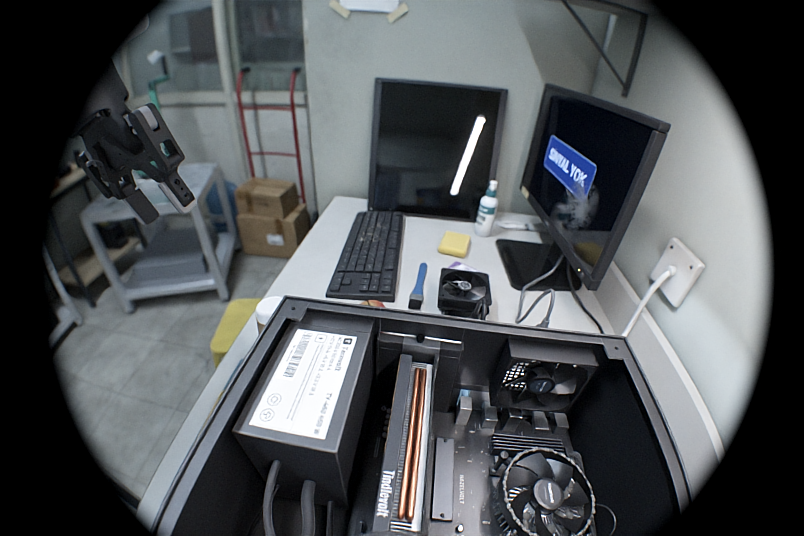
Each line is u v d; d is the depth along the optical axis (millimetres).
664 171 505
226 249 1960
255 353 276
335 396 264
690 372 408
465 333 335
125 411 1189
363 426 354
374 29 754
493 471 343
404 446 270
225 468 241
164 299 1764
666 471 219
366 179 996
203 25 1928
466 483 338
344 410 255
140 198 322
